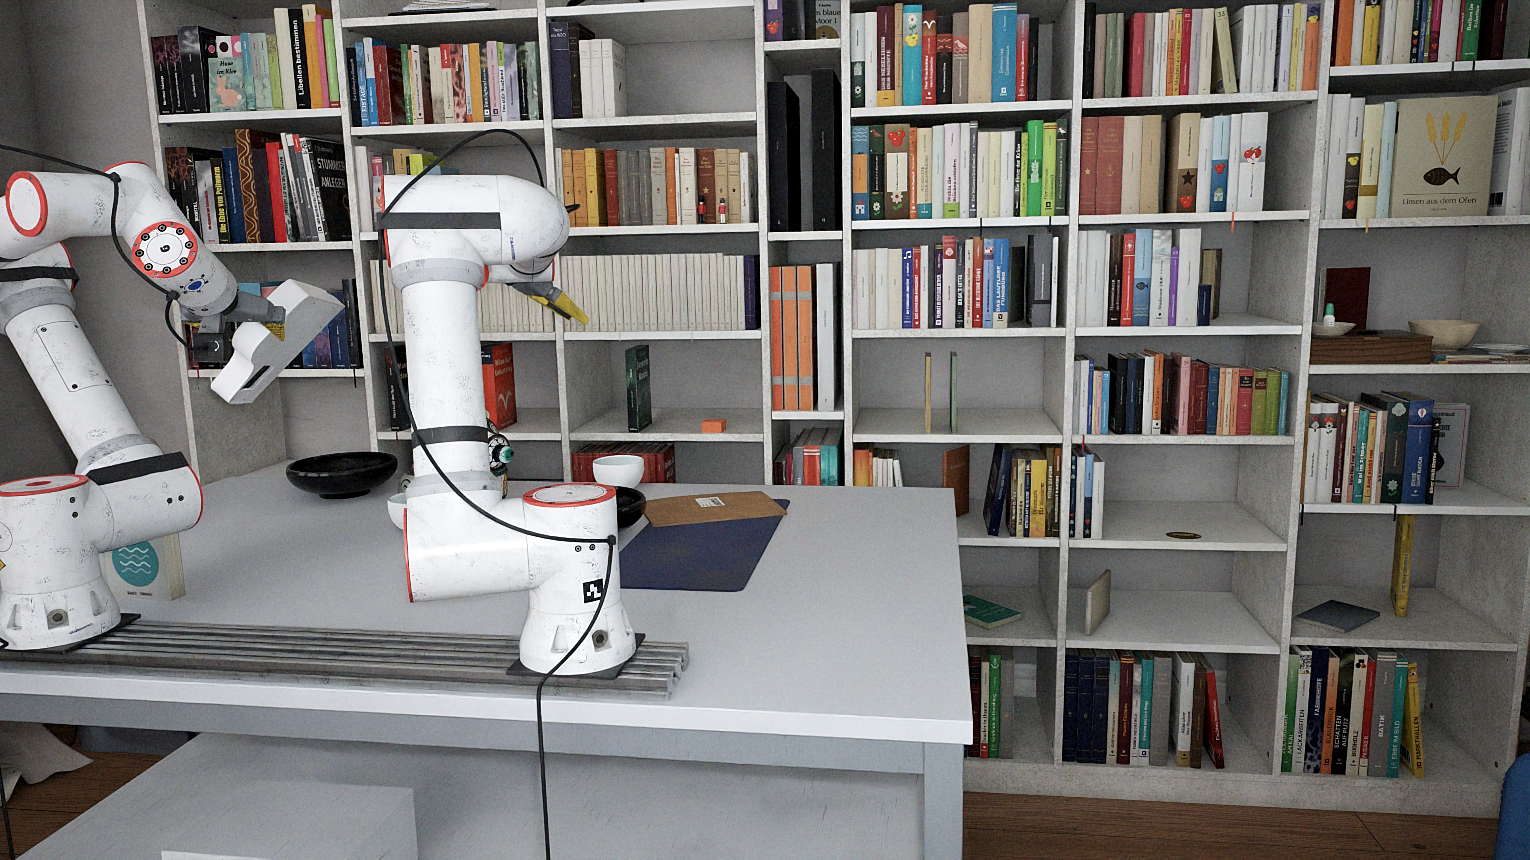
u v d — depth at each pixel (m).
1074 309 2.386
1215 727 2.526
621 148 2.888
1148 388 2.411
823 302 2.481
